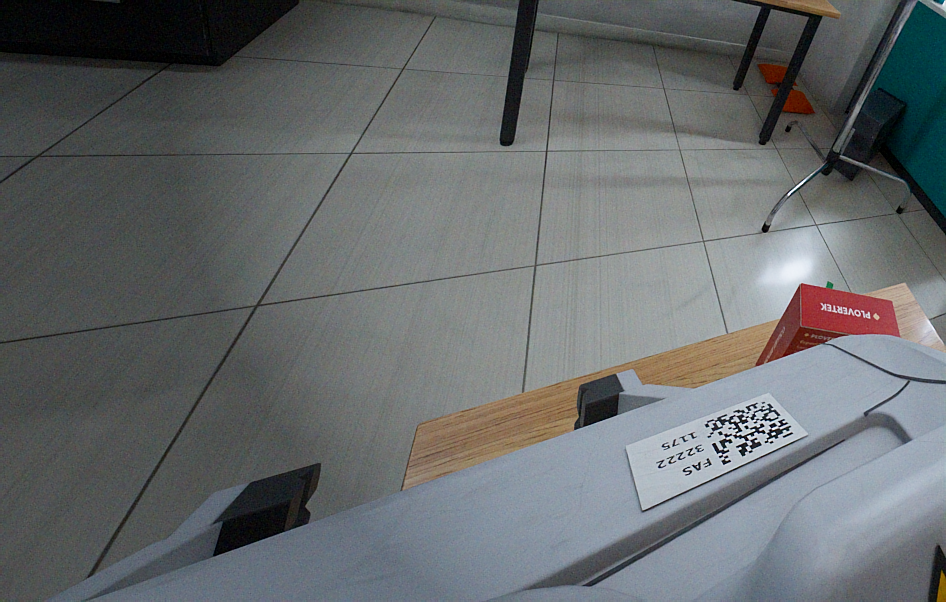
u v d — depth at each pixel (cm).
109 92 104.3
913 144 208.6
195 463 64.2
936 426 7.8
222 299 80.7
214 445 66.2
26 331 68.6
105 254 79.7
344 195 105.2
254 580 5.4
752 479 7.0
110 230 82.9
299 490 8.4
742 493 6.9
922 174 201.4
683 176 156.7
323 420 72.7
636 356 99.9
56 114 96.0
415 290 94.0
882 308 47.8
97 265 78.1
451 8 181.6
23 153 87.8
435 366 84.4
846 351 11.3
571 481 7.0
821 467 7.4
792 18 270.6
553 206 125.1
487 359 88.5
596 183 138.5
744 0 151.1
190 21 110.7
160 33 109.3
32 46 104.2
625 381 12.1
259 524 7.9
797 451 7.6
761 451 7.5
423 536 6.0
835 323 43.7
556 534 6.0
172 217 88.3
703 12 239.3
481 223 112.5
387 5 171.0
